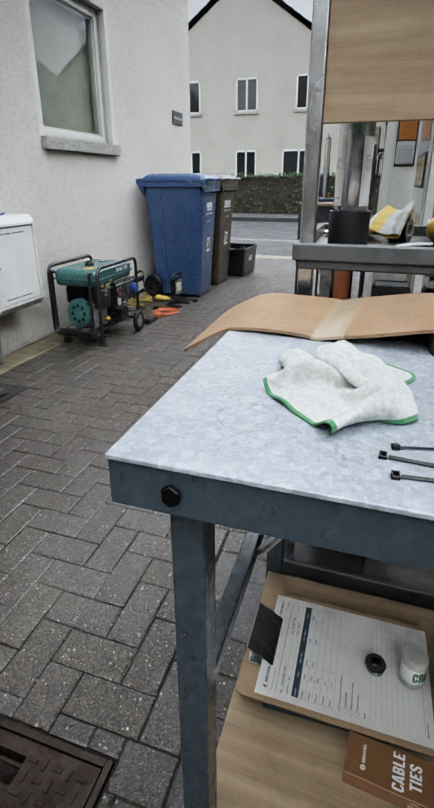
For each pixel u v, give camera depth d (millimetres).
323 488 347
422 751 699
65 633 1259
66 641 1237
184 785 576
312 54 823
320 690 782
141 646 1225
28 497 1806
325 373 499
